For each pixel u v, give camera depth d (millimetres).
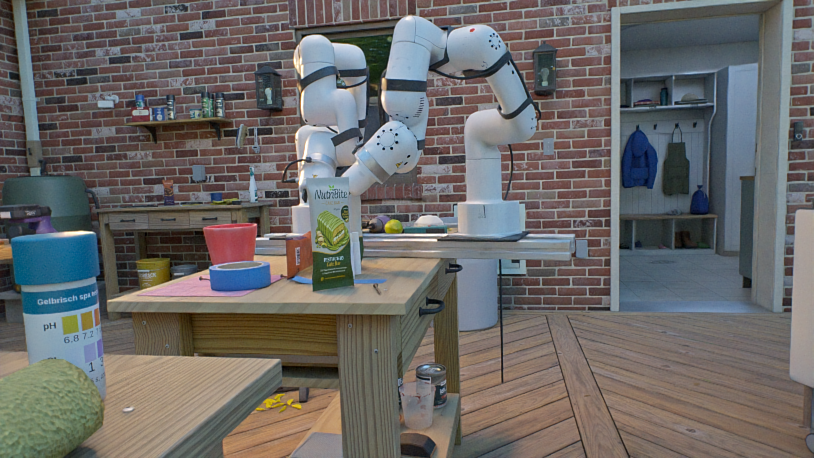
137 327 914
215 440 286
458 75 3884
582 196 3814
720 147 6068
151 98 4341
